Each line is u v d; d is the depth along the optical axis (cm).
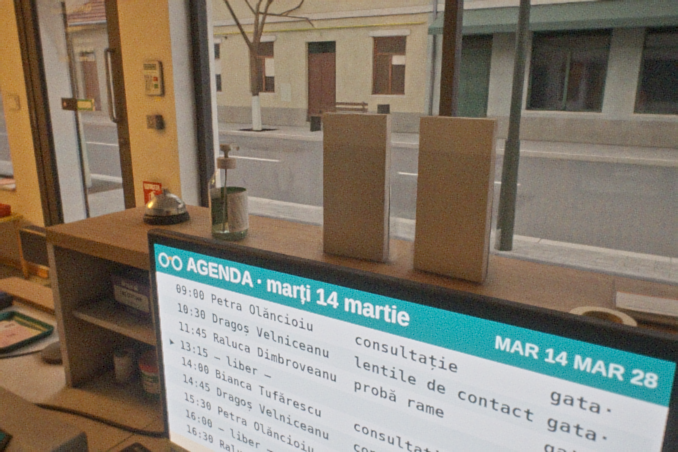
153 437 91.2
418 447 47.7
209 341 59.5
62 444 74.0
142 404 100.5
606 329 37.4
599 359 37.9
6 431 76.5
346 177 78.9
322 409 52.8
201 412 63.0
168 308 62.0
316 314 50.6
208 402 61.9
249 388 57.7
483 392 43.2
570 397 39.6
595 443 39.4
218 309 57.6
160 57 276.9
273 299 53.1
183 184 291.1
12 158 372.1
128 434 91.9
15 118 359.4
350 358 49.6
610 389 38.0
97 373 110.1
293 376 53.9
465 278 72.4
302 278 50.5
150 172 300.1
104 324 98.4
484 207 68.8
